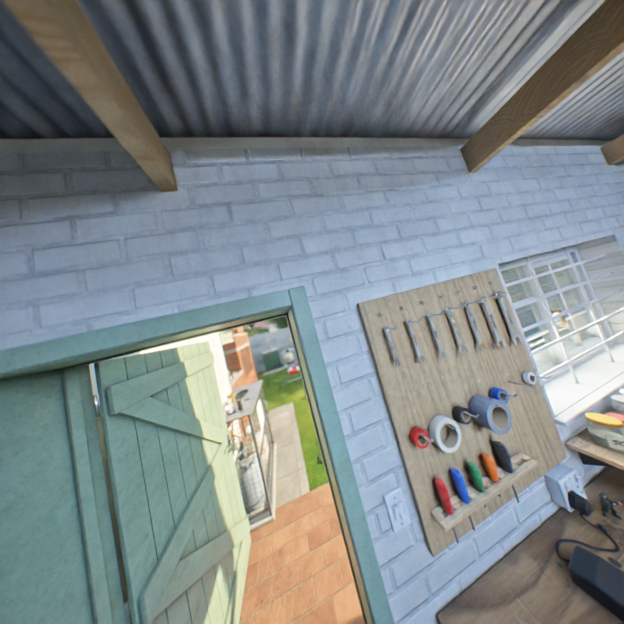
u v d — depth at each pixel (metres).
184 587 0.641
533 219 0.759
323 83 0.470
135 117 0.339
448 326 0.549
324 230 0.536
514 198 0.754
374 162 0.620
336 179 0.575
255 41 0.374
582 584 0.404
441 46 0.450
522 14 0.437
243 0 0.320
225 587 0.874
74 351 0.357
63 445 0.444
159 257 0.430
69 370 0.490
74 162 0.423
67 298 0.379
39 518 0.377
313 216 0.536
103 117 0.297
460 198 0.683
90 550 0.438
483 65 0.522
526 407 0.564
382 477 0.458
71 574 0.401
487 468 0.478
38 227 0.388
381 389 0.488
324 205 0.550
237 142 0.522
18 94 0.359
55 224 0.396
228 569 0.933
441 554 0.459
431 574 0.446
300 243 0.513
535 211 0.771
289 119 0.522
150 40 0.335
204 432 1.014
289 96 0.471
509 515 0.517
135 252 0.421
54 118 0.396
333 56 0.421
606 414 0.594
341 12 0.363
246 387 2.195
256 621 0.902
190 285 0.435
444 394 0.509
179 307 0.422
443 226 0.641
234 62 0.394
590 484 0.588
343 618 0.844
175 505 0.710
